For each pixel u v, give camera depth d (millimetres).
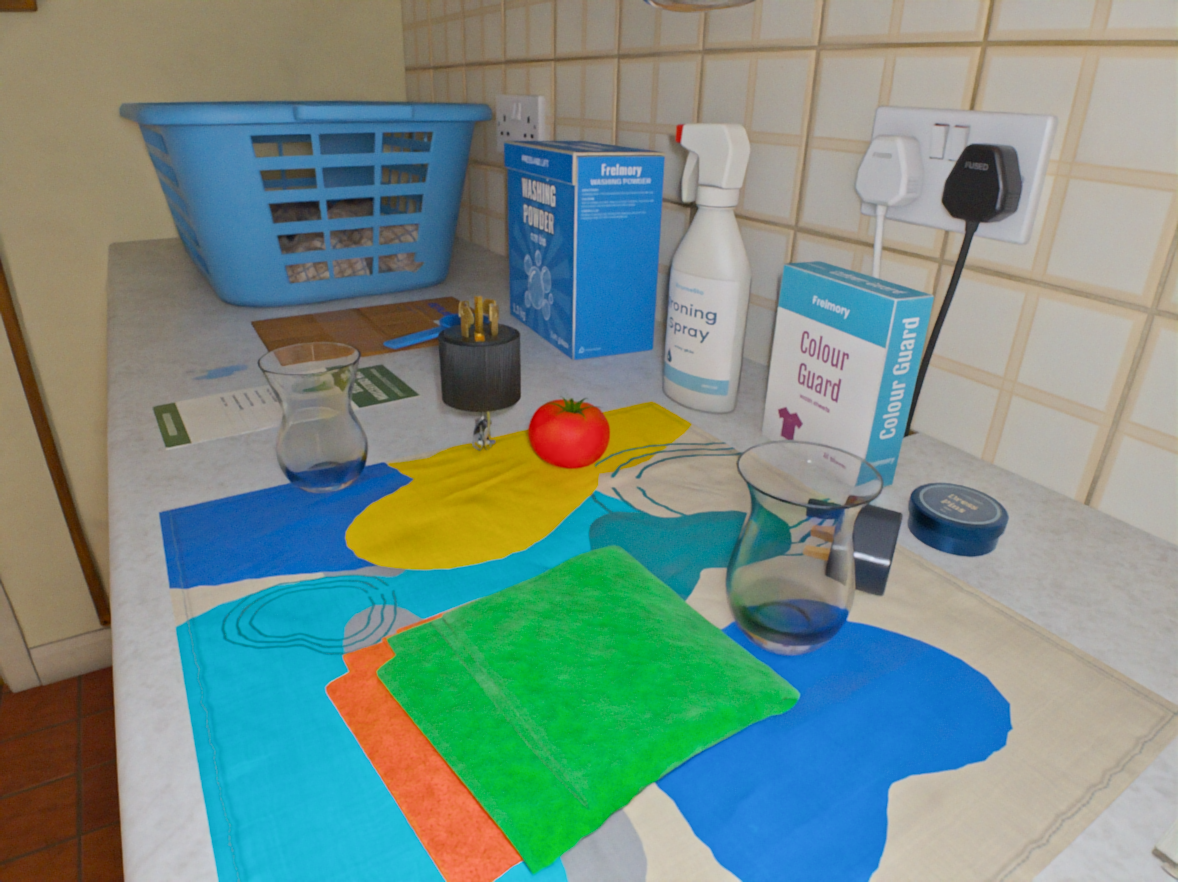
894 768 298
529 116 1047
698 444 579
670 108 799
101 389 1385
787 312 548
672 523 471
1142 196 436
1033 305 510
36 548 1425
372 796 281
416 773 286
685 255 605
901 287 484
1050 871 256
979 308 546
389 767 289
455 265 1161
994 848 264
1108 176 450
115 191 1276
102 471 1441
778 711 321
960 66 516
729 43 703
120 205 1289
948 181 512
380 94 1451
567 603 369
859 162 609
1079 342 488
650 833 270
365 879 249
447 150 924
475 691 317
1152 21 409
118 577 405
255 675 337
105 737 1403
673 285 626
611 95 885
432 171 925
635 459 553
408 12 1380
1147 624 386
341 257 919
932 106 542
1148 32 412
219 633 363
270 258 872
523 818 261
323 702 324
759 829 272
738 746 308
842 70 602
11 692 1494
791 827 273
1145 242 440
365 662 345
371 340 787
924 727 319
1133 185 439
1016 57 481
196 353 752
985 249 531
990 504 459
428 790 279
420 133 1450
